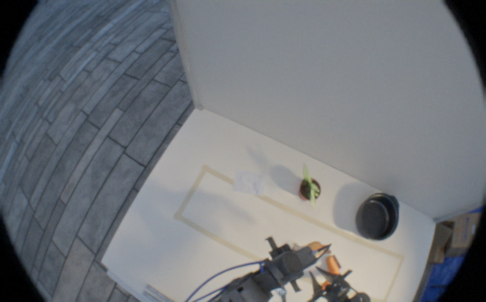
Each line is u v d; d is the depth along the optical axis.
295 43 0.533
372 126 0.627
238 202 0.902
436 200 0.699
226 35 0.620
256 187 0.928
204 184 0.934
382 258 0.768
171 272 0.773
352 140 0.740
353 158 0.824
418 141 0.547
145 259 0.790
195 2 0.547
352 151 0.791
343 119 0.680
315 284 0.526
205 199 0.907
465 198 0.552
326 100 0.652
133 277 0.750
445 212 0.714
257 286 0.370
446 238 0.972
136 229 0.844
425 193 0.715
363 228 0.761
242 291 0.350
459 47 0.249
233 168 0.964
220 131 1.040
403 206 0.865
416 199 0.789
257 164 0.971
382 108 0.546
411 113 0.490
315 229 0.848
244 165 0.970
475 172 0.435
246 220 0.871
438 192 0.653
